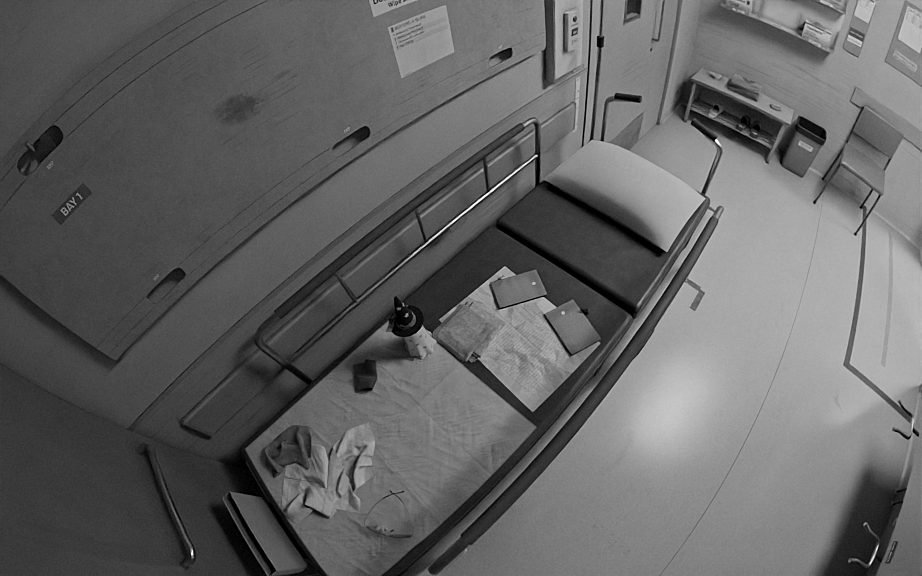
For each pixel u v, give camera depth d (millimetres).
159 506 646
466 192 1422
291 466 958
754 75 2302
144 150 543
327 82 771
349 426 1022
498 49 1086
